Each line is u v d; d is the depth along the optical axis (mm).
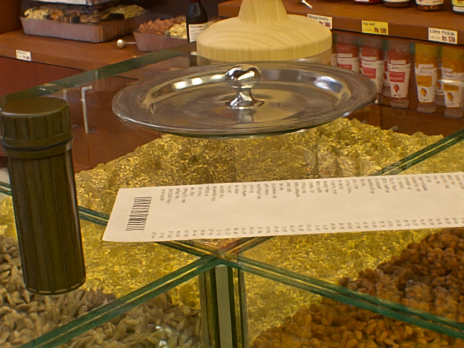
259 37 850
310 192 556
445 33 2141
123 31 3220
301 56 851
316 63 818
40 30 3314
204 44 871
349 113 688
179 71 823
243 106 741
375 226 507
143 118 705
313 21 890
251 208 539
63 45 3170
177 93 797
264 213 532
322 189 559
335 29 2345
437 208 524
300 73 806
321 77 792
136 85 790
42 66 3105
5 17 3412
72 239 454
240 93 746
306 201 544
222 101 762
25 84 3190
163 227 522
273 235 504
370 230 502
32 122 428
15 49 3169
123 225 527
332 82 779
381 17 2281
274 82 812
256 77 738
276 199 549
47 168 437
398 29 2218
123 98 757
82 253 464
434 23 2193
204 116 732
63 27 3231
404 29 2208
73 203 452
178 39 2890
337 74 787
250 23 873
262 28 863
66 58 3011
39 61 3103
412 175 572
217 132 664
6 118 431
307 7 2439
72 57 3002
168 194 566
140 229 521
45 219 443
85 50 3081
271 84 809
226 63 837
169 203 553
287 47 844
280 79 813
